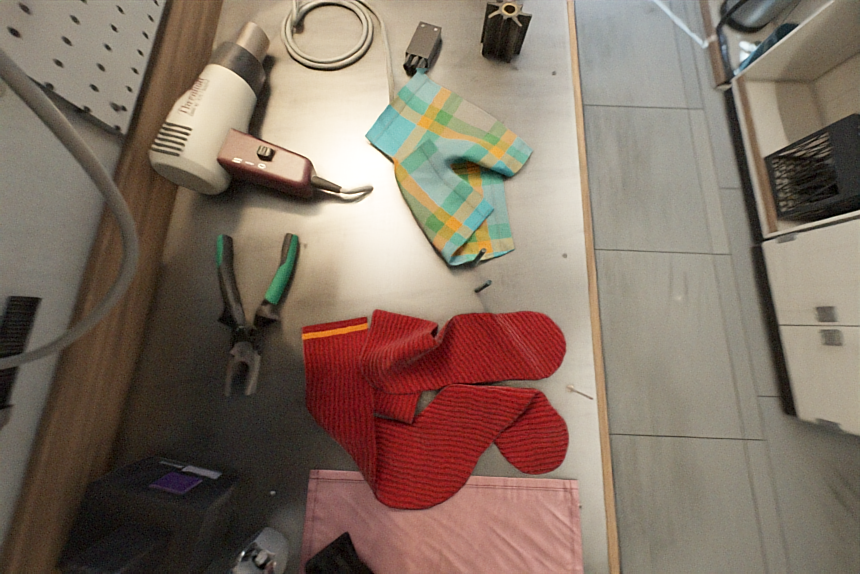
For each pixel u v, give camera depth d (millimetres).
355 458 274
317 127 370
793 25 1310
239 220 344
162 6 321
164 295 325
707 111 1427
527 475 289
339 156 361
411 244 339
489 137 359
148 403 301
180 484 252
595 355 314
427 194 341
